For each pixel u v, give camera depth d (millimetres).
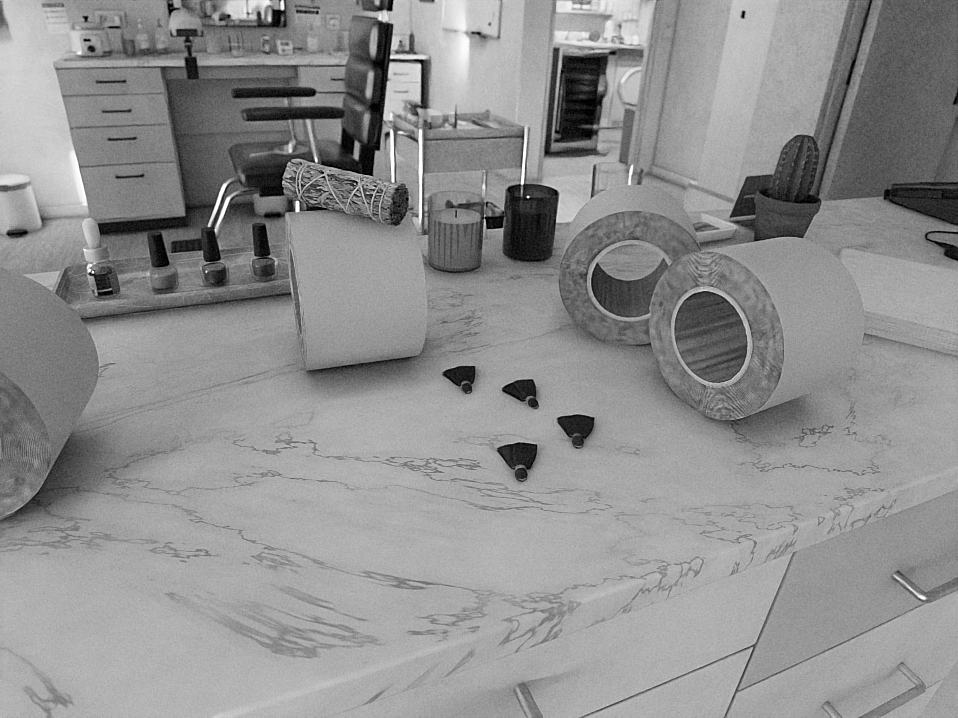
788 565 499
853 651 651
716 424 527
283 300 704
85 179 3268
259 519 410
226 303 691
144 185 3392
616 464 476
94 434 480
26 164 3524
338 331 512
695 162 4820
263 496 430
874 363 633
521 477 455
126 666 315
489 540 404
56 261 3118
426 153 2095
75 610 342
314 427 501
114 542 387
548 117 5691
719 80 2824
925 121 2663
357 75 2429
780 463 484
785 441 510
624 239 593
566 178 5025
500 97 4825
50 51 3327
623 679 476
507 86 4690
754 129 2664
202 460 459
